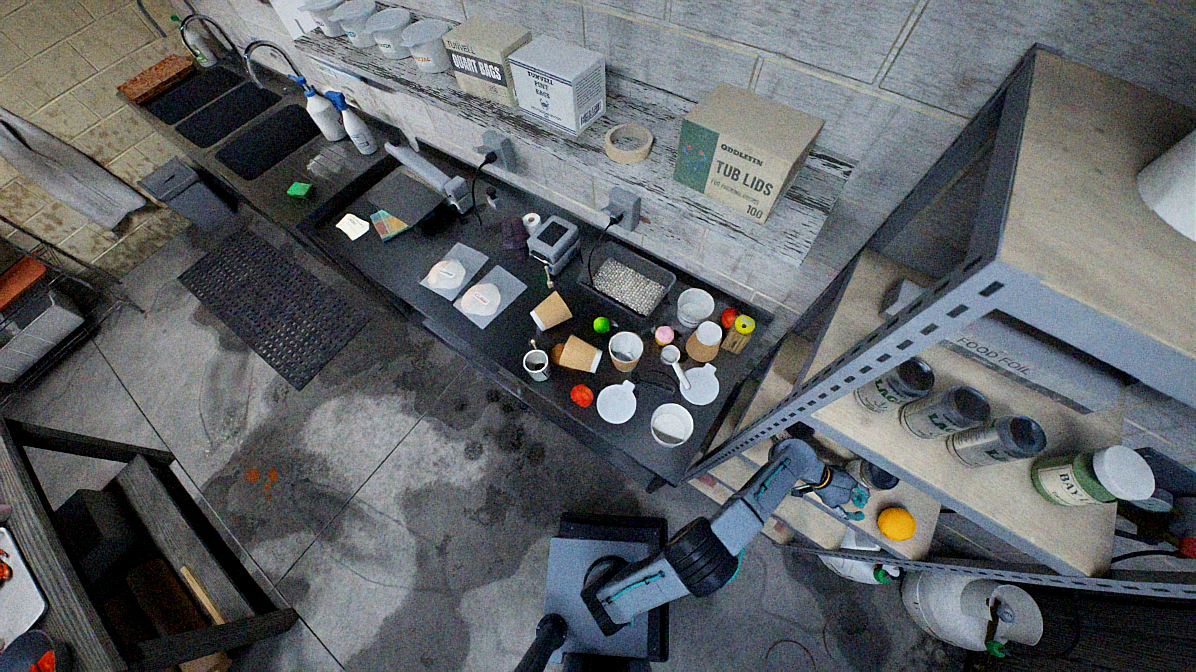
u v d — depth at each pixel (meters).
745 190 0.649
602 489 1.858
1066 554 0.540
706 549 0.604
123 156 2.305
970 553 1.597
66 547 1.157
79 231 2.291
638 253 1.330
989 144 0.564
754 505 0.654
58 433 1.508
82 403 2.153
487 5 0.909
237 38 1.951
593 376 1.166
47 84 1.871
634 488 1.855
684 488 1.847
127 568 1.565
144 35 2.106
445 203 1.498
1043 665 1.294
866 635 1.548
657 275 1.274
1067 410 0.640
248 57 1.536
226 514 1.850
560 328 1.245
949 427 0.553
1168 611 1.037
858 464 0.928
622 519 1.601
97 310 2.275
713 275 1.212
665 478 1.026
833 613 1.591
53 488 1.922
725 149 0.614
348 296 2.433
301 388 2.145
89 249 2.375
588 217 1.368
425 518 1.823
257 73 2.066
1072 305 0.283
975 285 0.318
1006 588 1.279
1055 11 0.418
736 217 0.687
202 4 1.878
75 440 1.552
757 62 0.675
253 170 1.930
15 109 1.810
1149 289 0.280
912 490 0.966
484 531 1.790
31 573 1.028
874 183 0.714
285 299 2.434
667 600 0.666
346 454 1.974
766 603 1.620
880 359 0.454
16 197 1.974
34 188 2.024
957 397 0.540
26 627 0.962
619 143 0.791
